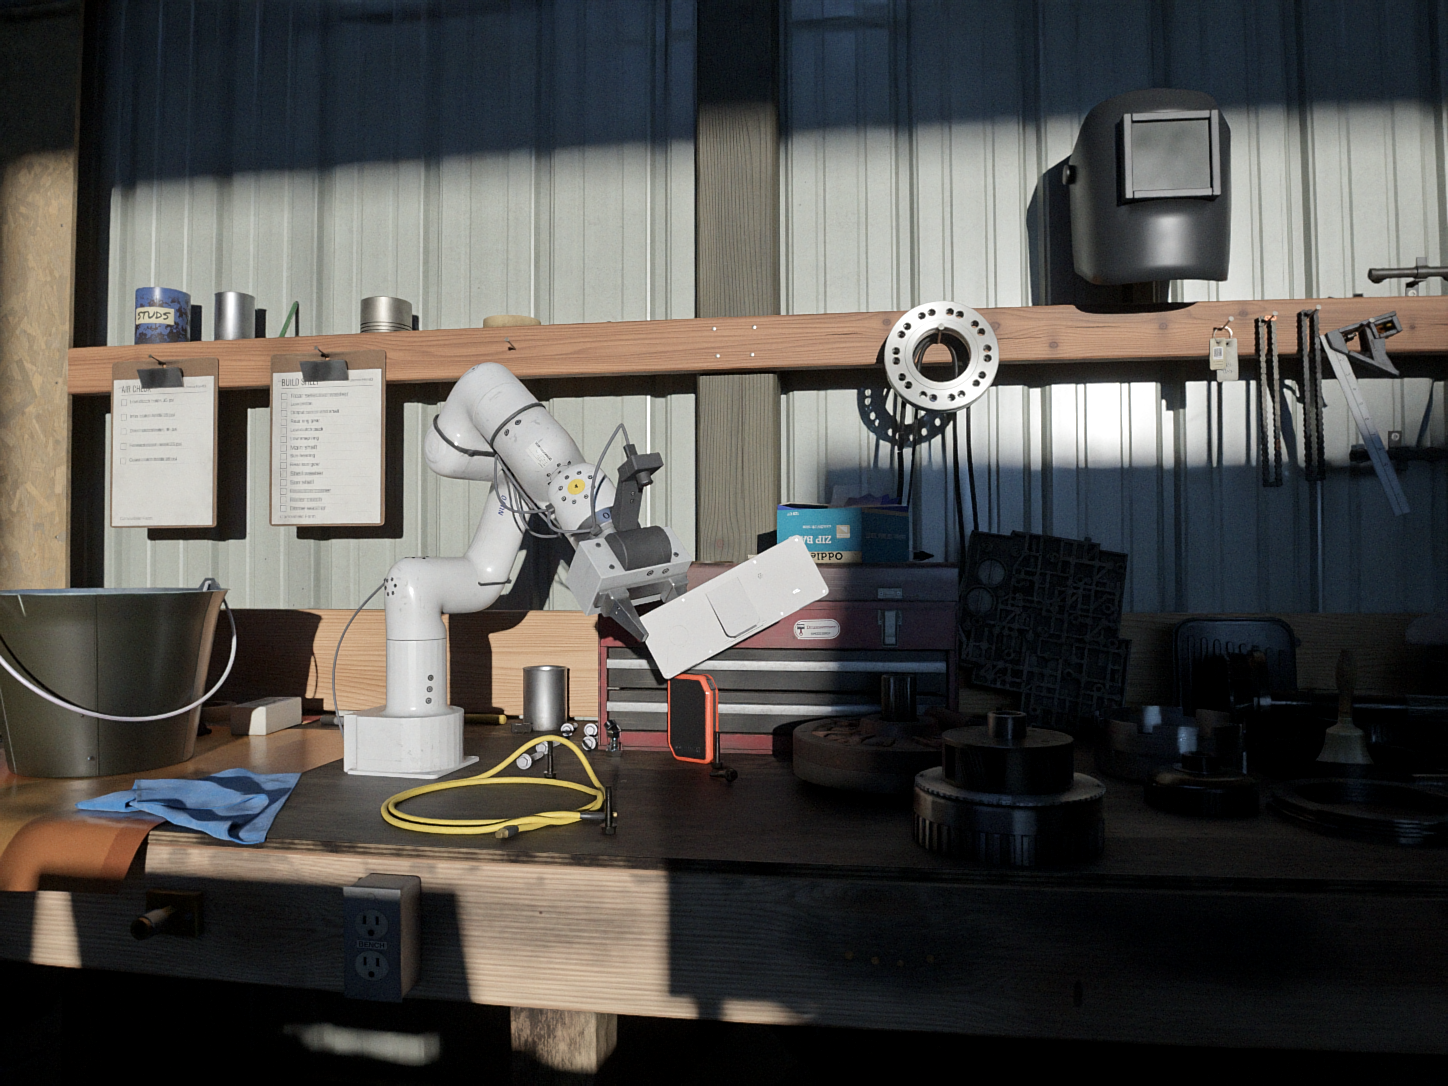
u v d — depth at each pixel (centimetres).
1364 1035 83.1
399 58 195.7
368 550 194.8
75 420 205.2
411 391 193.9
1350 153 168.7
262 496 198.4
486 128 192.4
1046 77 176.7
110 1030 202.2
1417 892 82.5
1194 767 109.4
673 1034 157.2
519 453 115.7
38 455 190.9
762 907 91.1
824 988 90.1
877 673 140.9
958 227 178.7
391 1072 192.8
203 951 99.5
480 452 126.0
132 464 186.7
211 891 99.5
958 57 179.1
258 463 198.6
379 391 179.3
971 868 88.6
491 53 192.5
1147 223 147.7
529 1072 98.3
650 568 106.7
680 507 185.5
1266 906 84.5
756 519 173.3
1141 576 173.1
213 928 99.4
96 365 189.2
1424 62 168.7
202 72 202.1
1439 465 167.6
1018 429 176.6
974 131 178.5
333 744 149.7
